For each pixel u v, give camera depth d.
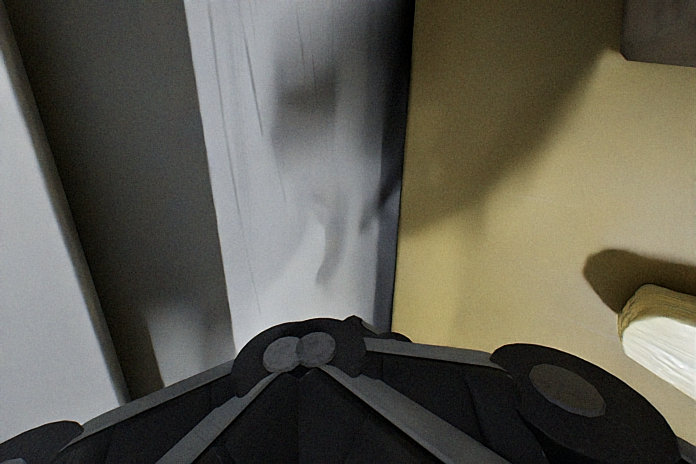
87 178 0.054
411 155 0.130
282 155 0.096
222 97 0.074
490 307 0.117
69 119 0.051
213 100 0.072
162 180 0.066
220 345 0.089
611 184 0.082
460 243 0.121
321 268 0.128
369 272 0.173
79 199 0.054
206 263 0.079
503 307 0.113
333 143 0.119
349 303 0.158
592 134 0.083
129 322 0.065
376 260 0.179
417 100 0.122
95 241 0.057
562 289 0.097
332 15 0.104
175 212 0.070
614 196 0.082
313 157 0.109
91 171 0.055
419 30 0.115
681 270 0.076
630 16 0.057
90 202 0.056
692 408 0.080
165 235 0.069
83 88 0.052
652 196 0.077
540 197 0.096
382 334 0.092
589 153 0.084
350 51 0.117
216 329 0.086
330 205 0.125
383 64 0.141
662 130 0.073
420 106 0.121
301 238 0.112
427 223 0.131
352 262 0.152
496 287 0.114
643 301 0.074
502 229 0.107
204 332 0.083
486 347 0.123
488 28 0.097
